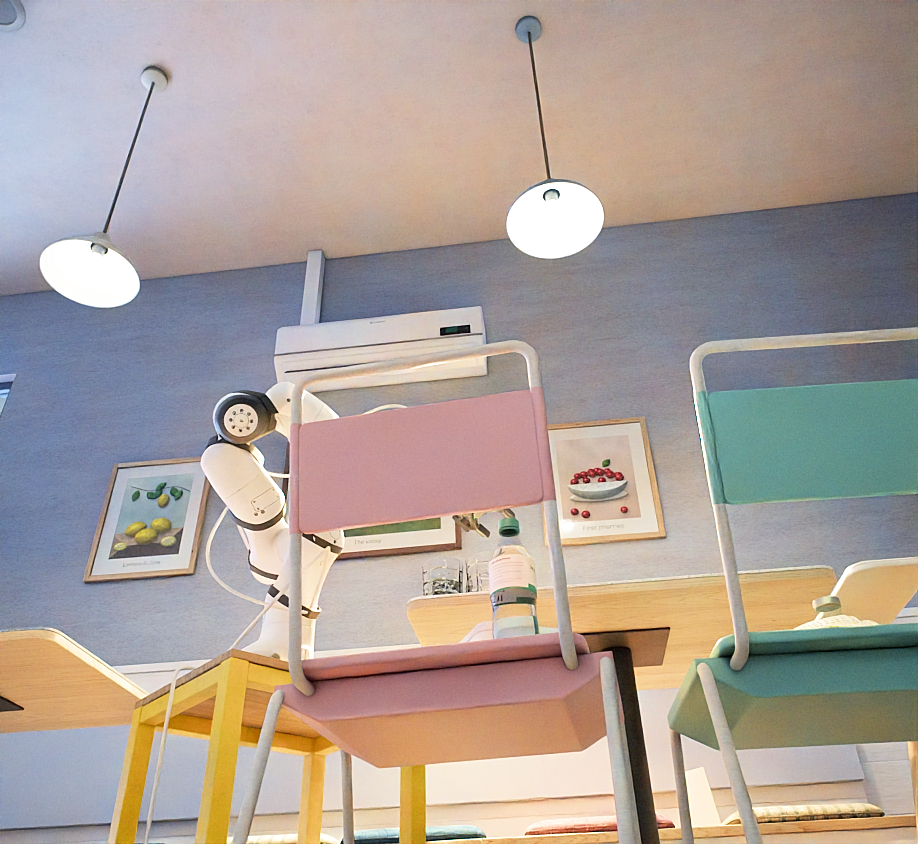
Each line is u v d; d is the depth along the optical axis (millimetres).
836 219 3849
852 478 1026
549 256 2656
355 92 3375
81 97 3355
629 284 3773
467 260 3990
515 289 3841
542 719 1023
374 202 3838
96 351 3941
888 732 1127
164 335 3947
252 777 933
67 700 1920
